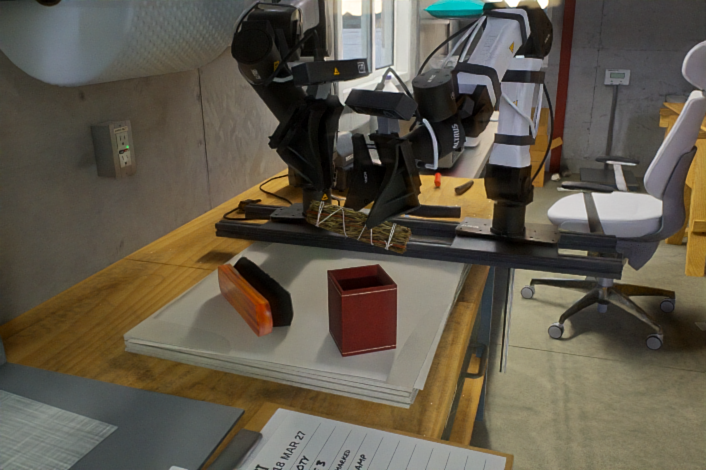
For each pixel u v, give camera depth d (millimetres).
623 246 2618
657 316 2819
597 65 5169
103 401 778
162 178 1398
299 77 755
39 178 1051
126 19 761
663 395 2219
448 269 1122
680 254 3566
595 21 5061
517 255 1094
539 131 5231
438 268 1128
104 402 776
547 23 1028
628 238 2502
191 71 1468
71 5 780
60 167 1095
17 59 837
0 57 949
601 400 2199
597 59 5153
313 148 829
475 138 2681
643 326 2729
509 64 1060
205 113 1547
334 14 2354
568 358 2481
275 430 722
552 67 5289
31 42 820
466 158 2360
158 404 772
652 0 4875
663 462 1877
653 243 2539
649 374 2354
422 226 1296
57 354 903
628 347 2555
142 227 1344
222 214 1568
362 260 1171
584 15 5073
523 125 1083
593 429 2042
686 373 2354
